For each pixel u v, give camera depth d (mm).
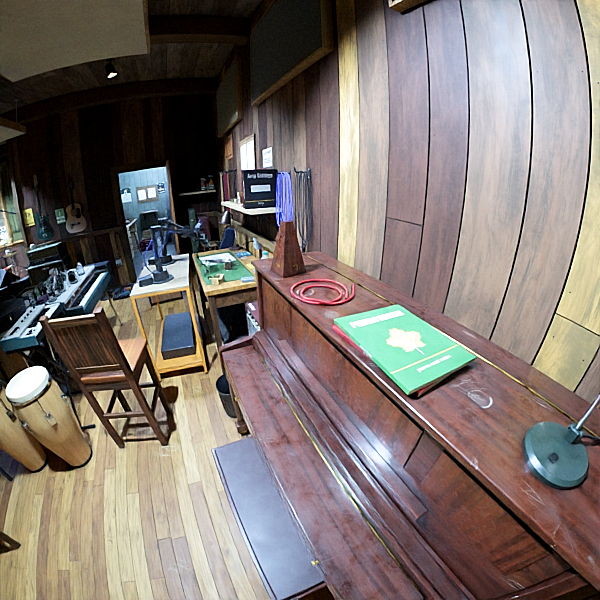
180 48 2013
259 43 1500
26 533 727
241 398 1055
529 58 325
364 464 694
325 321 753
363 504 595
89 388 1249
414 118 725
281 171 1789
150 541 957
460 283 743
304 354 979
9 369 1465
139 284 1951
